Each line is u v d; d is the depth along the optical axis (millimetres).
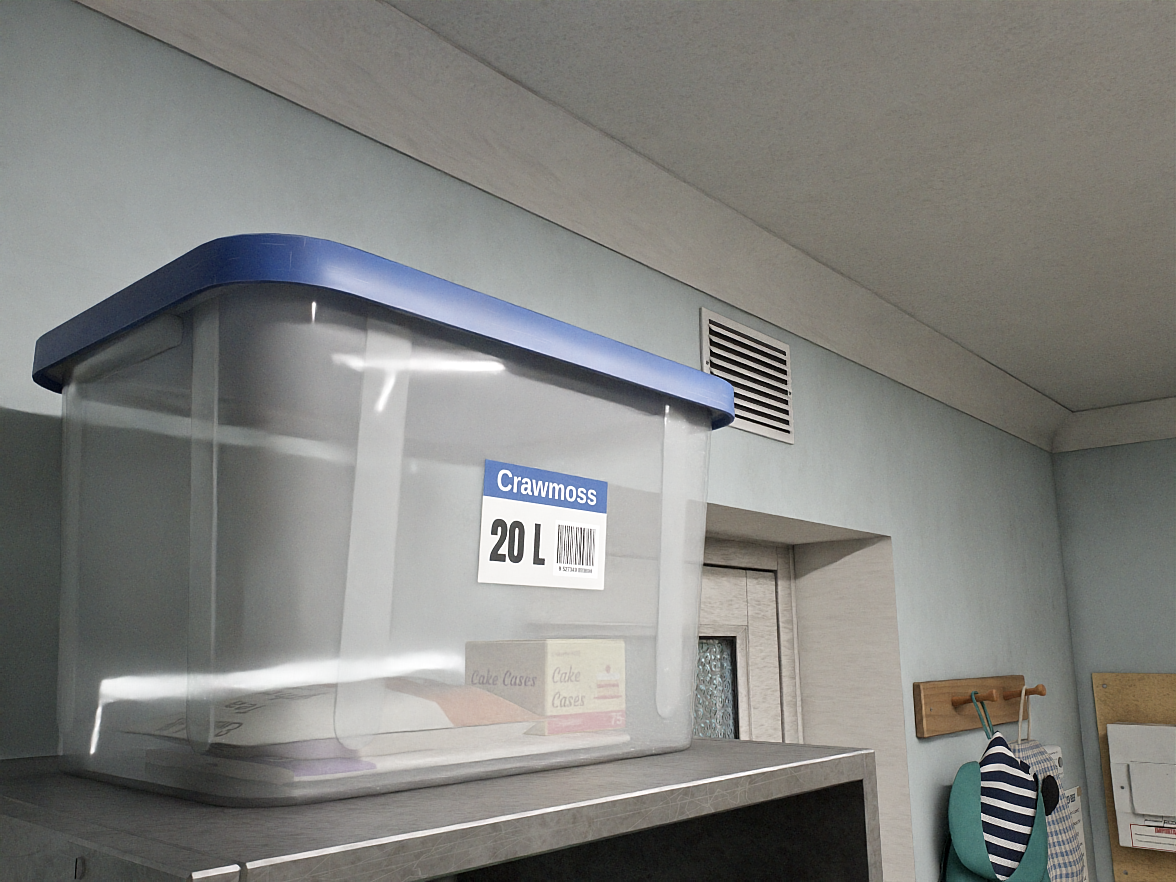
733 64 932
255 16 807
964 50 912
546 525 541
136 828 369
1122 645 2256
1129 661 2241
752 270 1370
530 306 1043
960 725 1711
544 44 899
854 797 624
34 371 562
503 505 518
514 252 1037
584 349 556
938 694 1659
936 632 1733
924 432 1822
